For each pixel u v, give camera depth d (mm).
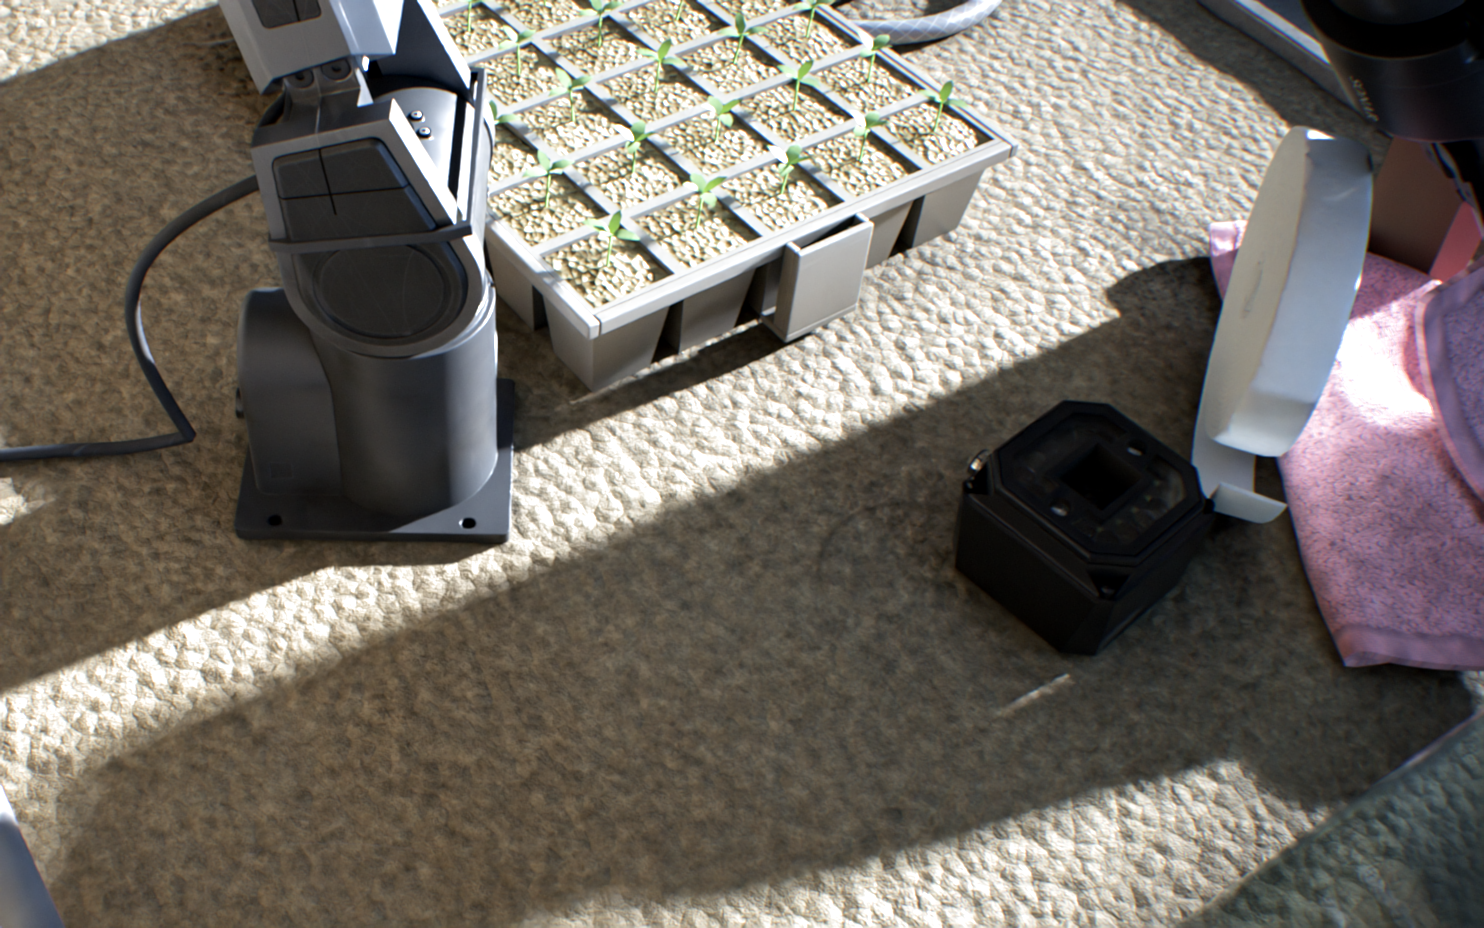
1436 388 539
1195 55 787
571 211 628
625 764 526
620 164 647
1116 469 545
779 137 655
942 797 514
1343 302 499
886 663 548
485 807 517
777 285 647
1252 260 576
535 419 625
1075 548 517
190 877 502
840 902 492
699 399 630
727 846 505
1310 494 567
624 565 578
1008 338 650
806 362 642
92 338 662
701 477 604
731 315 645
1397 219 657
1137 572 518
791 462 609
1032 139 739
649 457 611
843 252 621
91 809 518
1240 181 718
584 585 573
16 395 641
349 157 452
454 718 539
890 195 630
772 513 593
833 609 564
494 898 496
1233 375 558
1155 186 716
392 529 584
